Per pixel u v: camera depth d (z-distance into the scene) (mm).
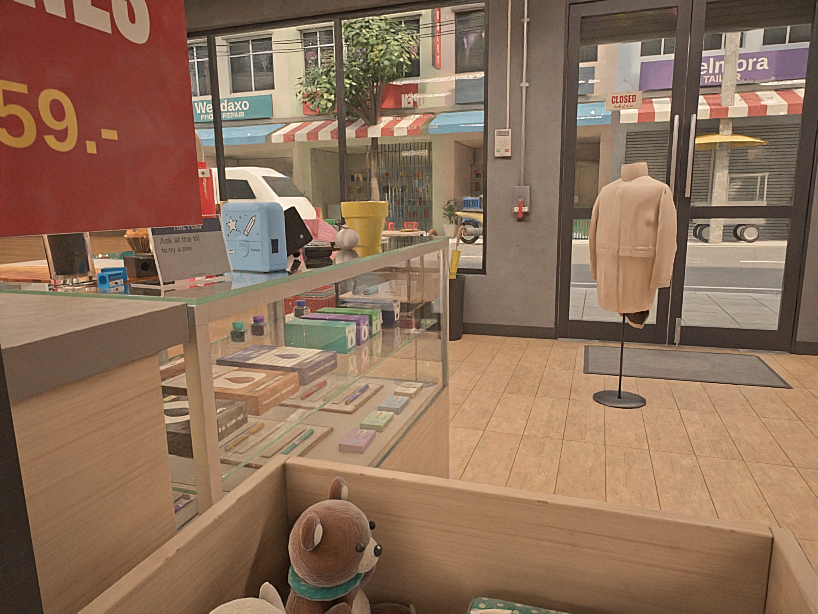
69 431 445
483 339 4049
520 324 4077
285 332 1269
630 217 2514
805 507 1802
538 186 3857
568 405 2730
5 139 280
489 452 2230
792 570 385
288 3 4187
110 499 487
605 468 2086
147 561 405
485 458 2179
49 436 429
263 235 769
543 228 3898
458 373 3259
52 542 436
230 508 478
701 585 447
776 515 1760
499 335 4137
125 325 481
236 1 4318
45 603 433
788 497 1864
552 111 3739
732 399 2774
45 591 432
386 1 3953
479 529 502
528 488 1947
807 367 3272
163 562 405
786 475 2011
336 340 1231
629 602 469
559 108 3721
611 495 1893
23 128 289
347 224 1219
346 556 440
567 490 1930
